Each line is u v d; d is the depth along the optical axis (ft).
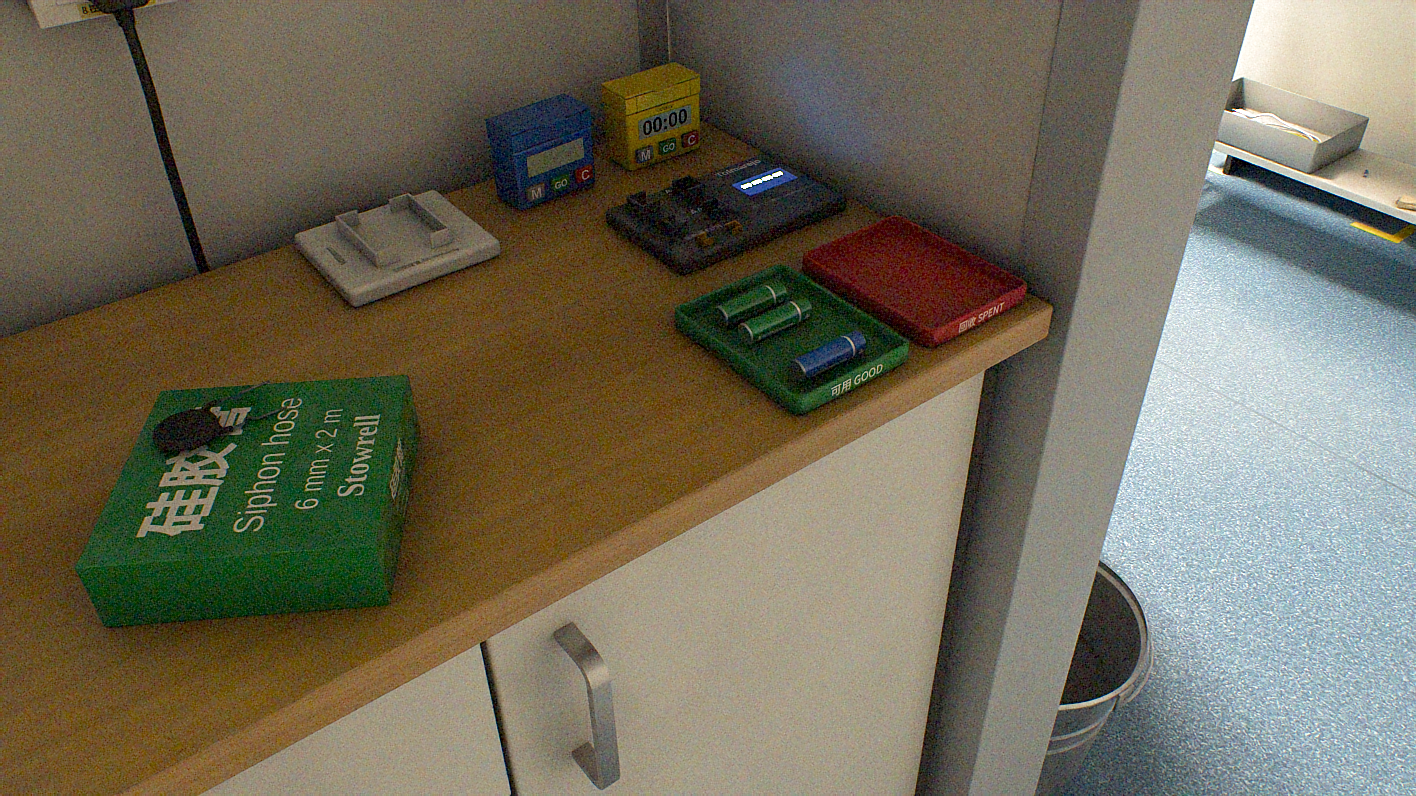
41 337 2.330
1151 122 2.178
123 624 1.697
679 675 2.376
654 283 2.454
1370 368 7.092
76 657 1.656
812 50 2.706
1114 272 2.379
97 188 2.408
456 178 2.932
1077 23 2.081
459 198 2.787
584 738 2.273
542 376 2.189
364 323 2.349
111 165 2.403
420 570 1.783
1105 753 4.906
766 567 2.380
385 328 2.333
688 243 2.511
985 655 3.070
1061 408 2.535
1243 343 7.333
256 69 2.490
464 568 1.785
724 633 2.405
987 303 2.282
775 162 2.825
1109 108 2.095
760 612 2.453
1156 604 5.576
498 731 2.150
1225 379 7.029
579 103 2.728
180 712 1.575
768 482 2.032
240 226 2.640
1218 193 8.977
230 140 2.530
